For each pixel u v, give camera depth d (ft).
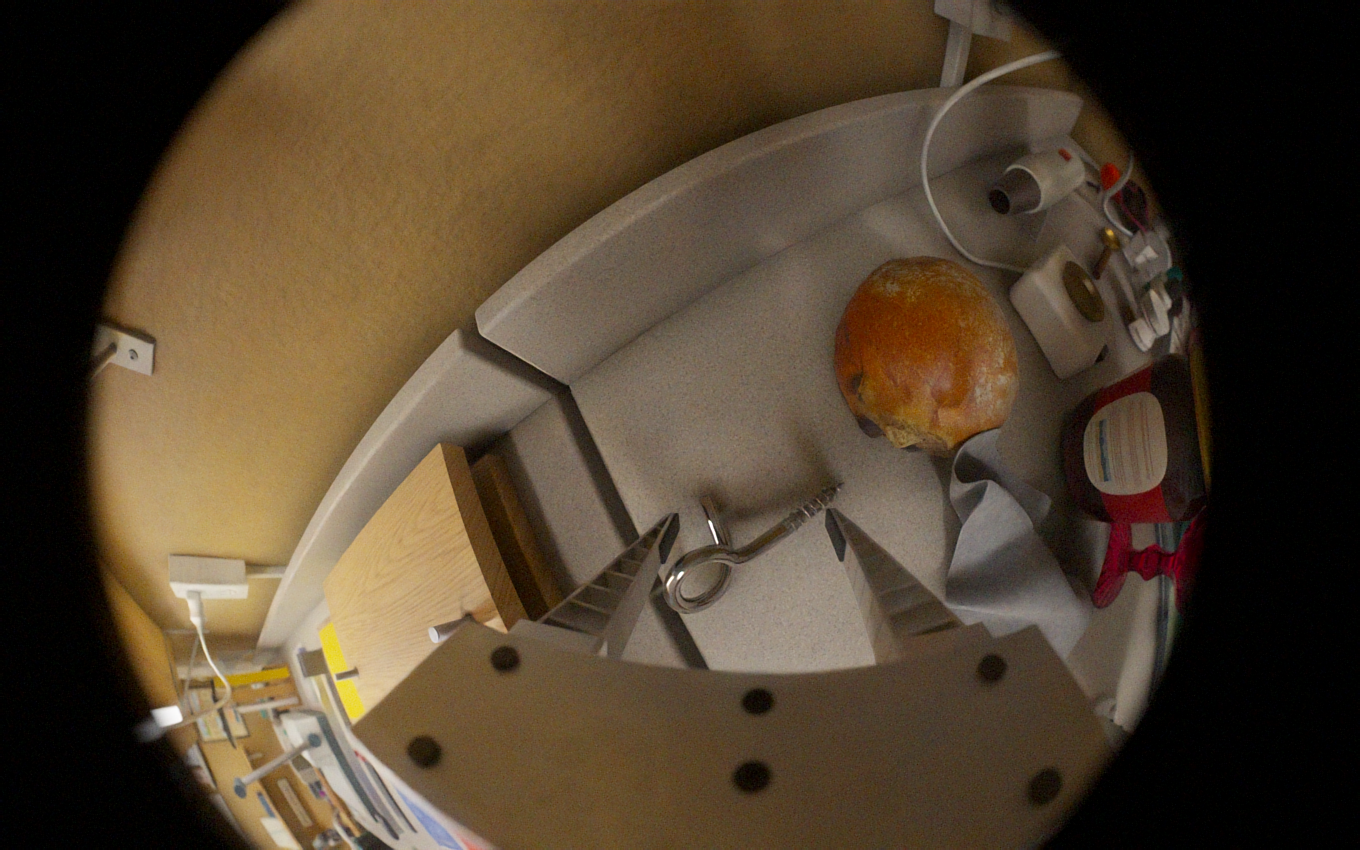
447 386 0.494
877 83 0.314
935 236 0.473
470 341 0.479
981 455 0.375
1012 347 0.268
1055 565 0.228
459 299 0.491
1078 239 0.280
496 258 0.463
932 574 0.408
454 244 0.398
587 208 0.460
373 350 0.461
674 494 0.579
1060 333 0.284
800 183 0.424
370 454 0.513
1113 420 0.168
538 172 0.365
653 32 0.216
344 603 0.628
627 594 0.328
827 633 0.453
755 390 0.563
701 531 0.553
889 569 0.282
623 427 0.630
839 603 0.457
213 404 0.255
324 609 1.011
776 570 0.502
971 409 0.314
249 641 1.245
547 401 0.698
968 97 0.224
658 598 0.594
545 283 0.425
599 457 0.736
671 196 0.380
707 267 0.546
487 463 0.653
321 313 0.336
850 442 0.496
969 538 0.360
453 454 0.562
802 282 0.563
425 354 0.547
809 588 0.479
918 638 0.177
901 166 0.424
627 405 0.635
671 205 0.393
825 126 0.322
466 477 0.563
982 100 0.216
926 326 0.313
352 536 0.717
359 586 0.600
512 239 0.447
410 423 0.513
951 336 0.293
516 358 0.704
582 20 0.178
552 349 0.557
